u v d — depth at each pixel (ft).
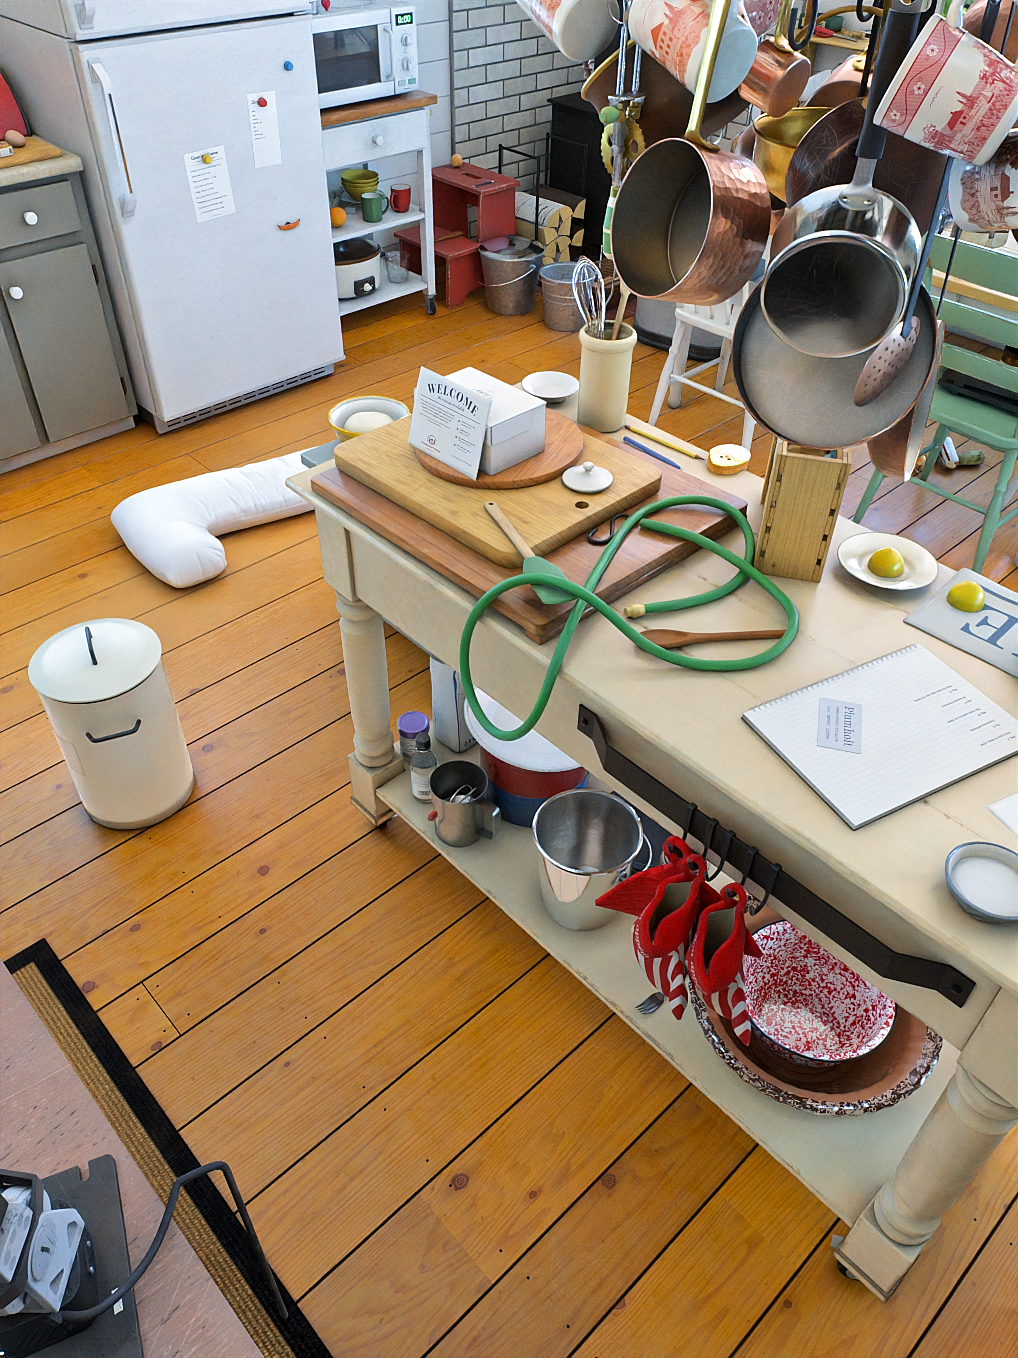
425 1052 6.216
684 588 4.847
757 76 3.433
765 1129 5.233
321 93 11.793
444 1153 5.764
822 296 3.091
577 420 6.042
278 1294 3.601
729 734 4.117
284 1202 5.556
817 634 4.603
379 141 12.385
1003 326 8.449
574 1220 5.508
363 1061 6.167
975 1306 5.227
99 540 10.229
